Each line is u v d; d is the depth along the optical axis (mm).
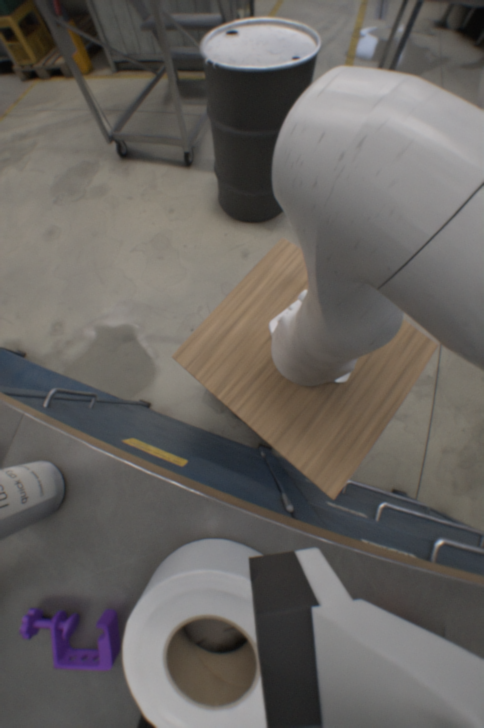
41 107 1991
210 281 1317
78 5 2226
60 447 267
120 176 1598
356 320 220
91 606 222
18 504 193
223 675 177
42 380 1071
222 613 170
